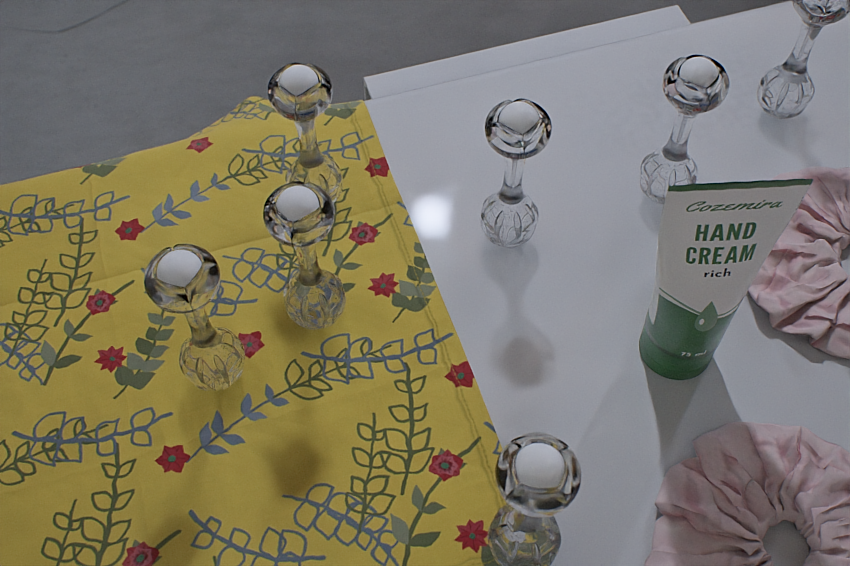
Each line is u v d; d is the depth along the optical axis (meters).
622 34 0.703
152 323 0.546
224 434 0.507
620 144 0.618
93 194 0.599
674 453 0.499
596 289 0.556
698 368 0.516
